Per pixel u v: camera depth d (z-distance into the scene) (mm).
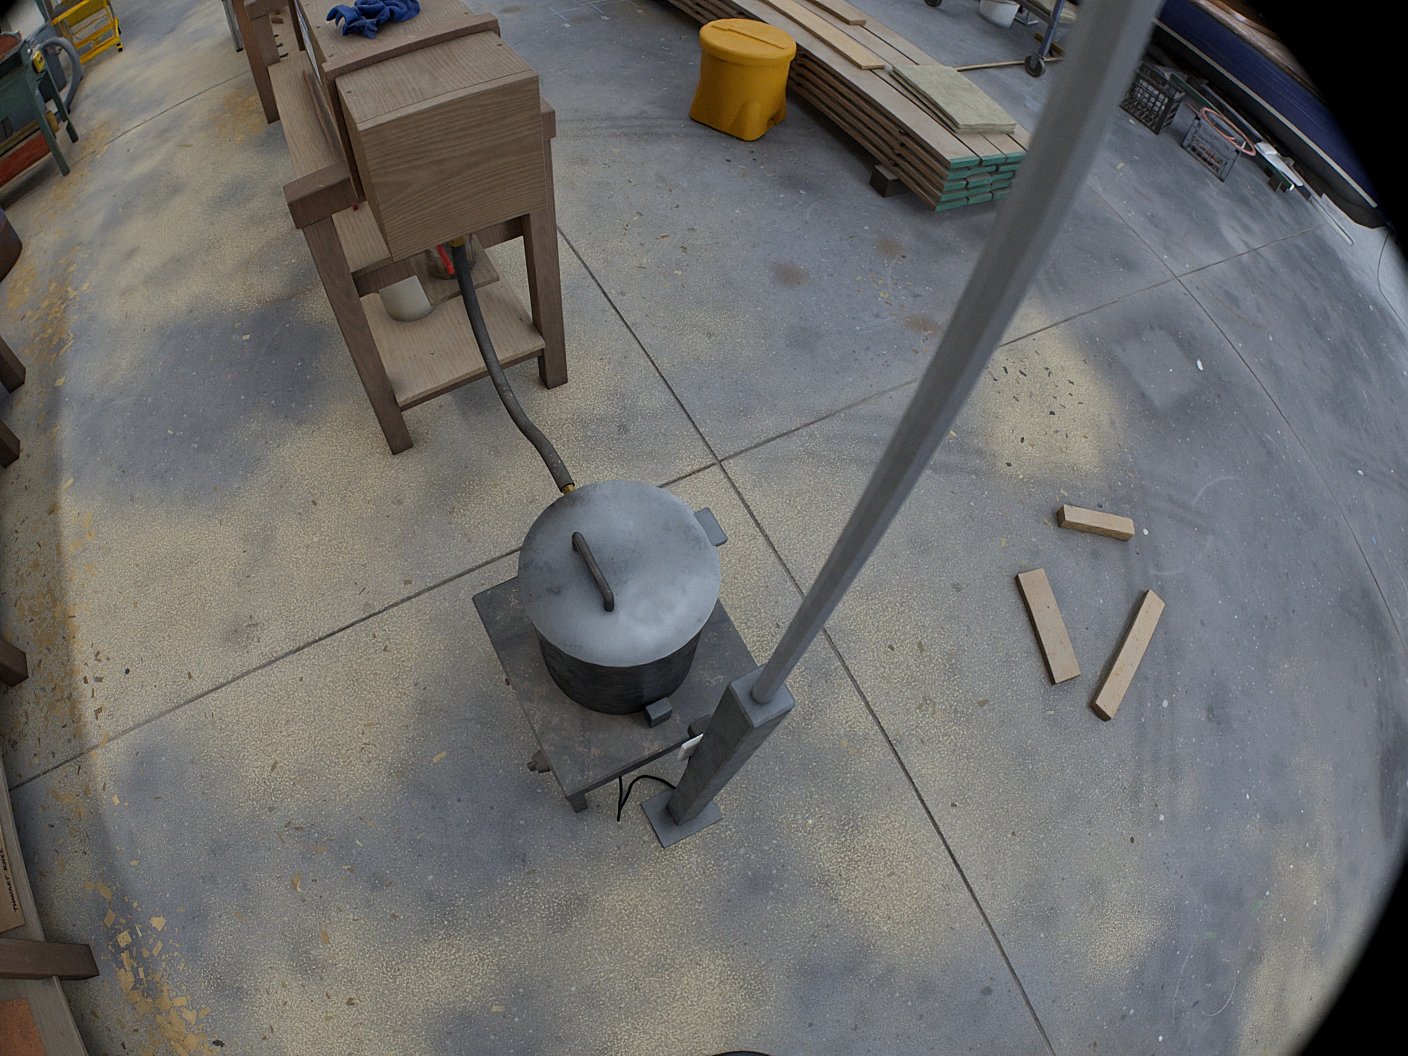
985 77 3002
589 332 2100
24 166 2486
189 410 1989
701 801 1215
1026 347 2148
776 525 1853
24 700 1588
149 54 3303
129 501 1857
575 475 1901
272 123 2673
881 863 1514
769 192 2403
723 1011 1379
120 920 1370
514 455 1923
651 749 1307
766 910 1474
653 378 2033
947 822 1549
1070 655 1694
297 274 2220
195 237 2341
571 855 1521
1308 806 1492
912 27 3211
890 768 1605
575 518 1111
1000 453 1967
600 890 1491
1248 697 1655
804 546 1831
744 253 2258
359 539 1818
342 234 1485
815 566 1810
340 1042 1310
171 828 1488
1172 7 2696
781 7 2530
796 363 2070
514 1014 1367
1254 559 1850
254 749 1586
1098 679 1689
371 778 1575
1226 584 1810
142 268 2286
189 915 1402
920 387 296
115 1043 1220
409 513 1850
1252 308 2402
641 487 1142
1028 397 2060
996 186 2295
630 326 2112
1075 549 1846
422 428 1956
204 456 1920
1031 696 1673
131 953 1339
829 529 1852
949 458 1953
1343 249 2918
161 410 1992
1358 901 1317
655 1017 1373
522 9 3101
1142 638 1703
